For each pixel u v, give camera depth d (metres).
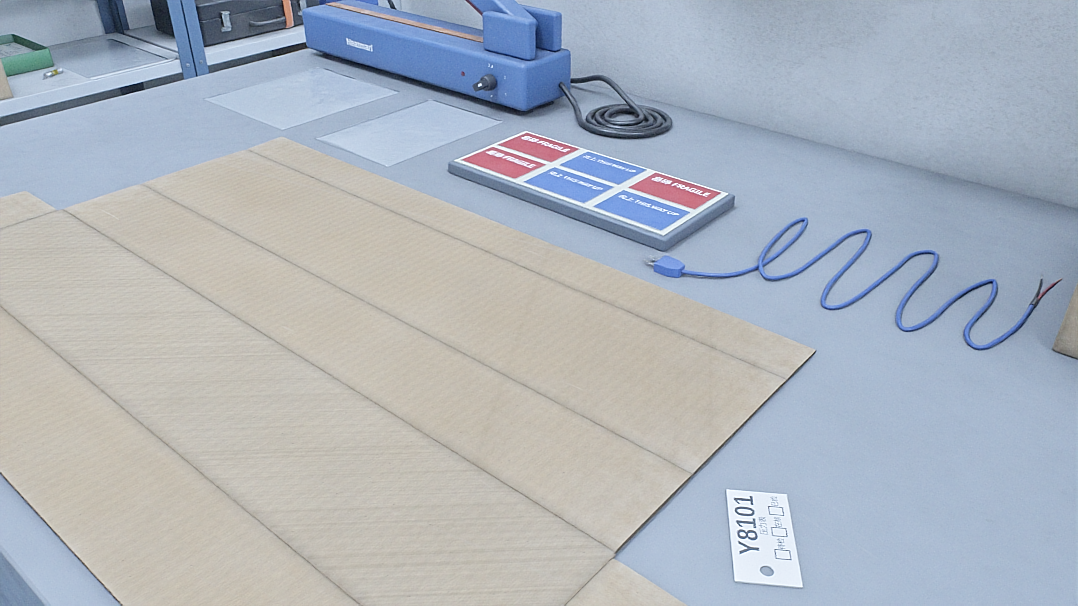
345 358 0.561
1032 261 0.683
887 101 0.843
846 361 0.566
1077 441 0.499
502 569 0.413
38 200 0.766
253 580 0.406
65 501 0.450
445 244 0.697
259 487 0.459
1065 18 0.719
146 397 0.525
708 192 0.761
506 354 0.566
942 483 0.469
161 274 0.654
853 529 0.440
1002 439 0.500
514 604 0.395
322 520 0.439
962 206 0.770
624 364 0.557
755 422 0.513
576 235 0.719
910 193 0.793
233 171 0.823
